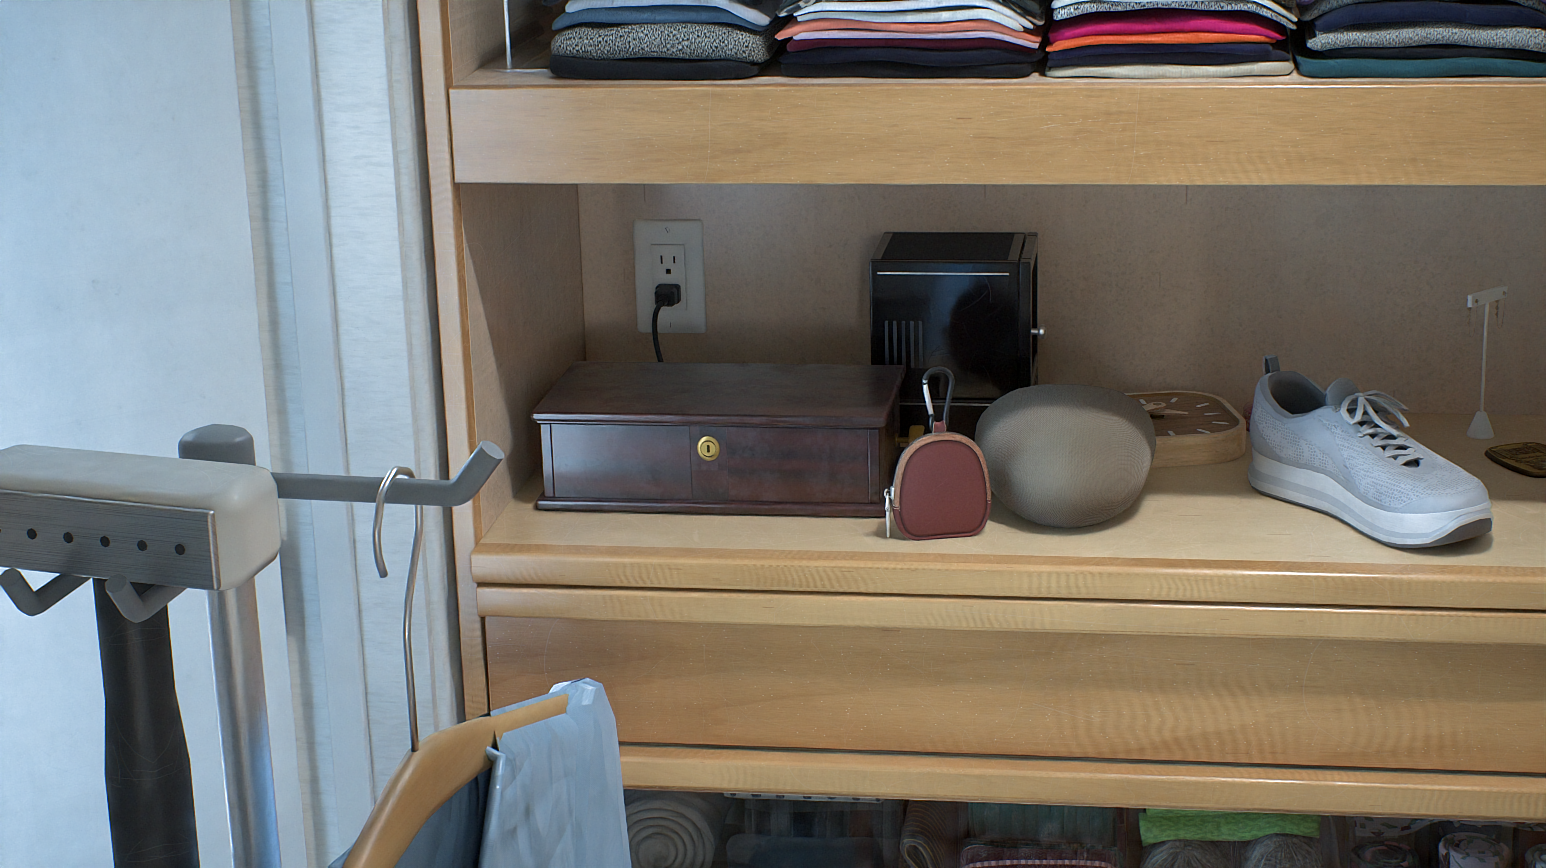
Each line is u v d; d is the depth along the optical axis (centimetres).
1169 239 253.3
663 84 212.6
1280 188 250.3
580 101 212.5
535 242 244.2
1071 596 216.6
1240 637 217.7
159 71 205.9
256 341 215.5
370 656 226.7
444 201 216.5
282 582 225.8
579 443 231.4
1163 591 215.2
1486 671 215.4
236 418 216.2
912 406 248.2
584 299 263.8
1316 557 216.4
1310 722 219.0
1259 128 205.2
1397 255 250.5
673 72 214.1
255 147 214.6
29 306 204.9
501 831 115.6
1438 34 204.4
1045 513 222.3
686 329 262.6
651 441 230.4
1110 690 220.8
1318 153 205.1
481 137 214.7
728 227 259.4
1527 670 214.9
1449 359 252.7
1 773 212.8
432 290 220.7
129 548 95.5
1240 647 218.0
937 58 210.3
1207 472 238.8
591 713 127.4
